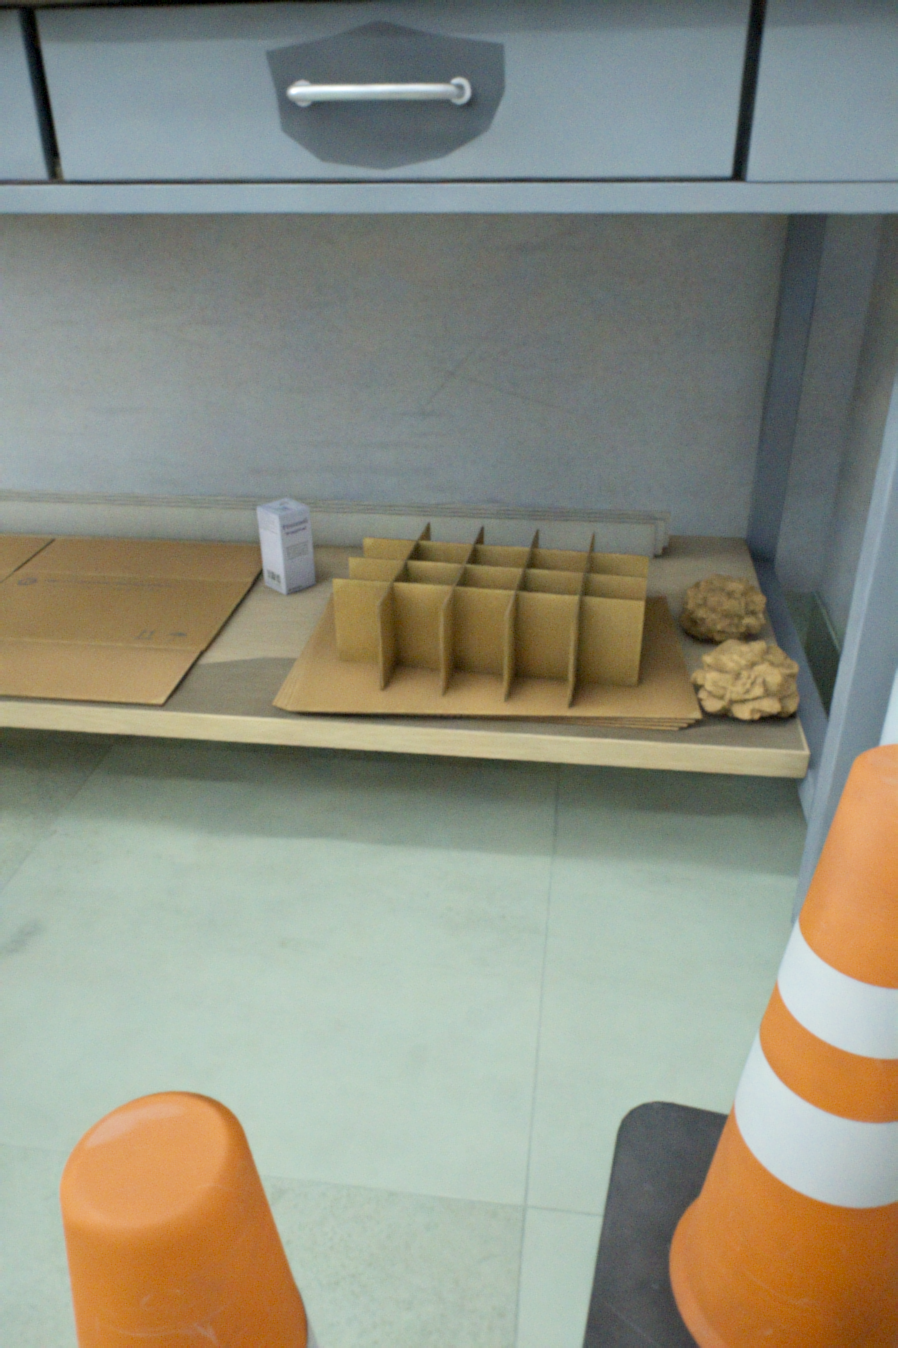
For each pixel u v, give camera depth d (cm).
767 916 110.0
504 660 105.1
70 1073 93.4
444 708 106.6
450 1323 73.9
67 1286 76.6
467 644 111.7
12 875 117.6
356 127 73.7
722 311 140.7
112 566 142.2
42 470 165.9
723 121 70.4
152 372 155.6
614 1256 75.8
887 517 81.4
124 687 112.8
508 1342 72.8
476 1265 77.6
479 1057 94.4
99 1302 32.9
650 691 109.1
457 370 149.3
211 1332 33.8
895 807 50.9
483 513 144.7
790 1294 64.5
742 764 102.6
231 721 108.5
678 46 68.7
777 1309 65.4
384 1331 73.5
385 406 153.3
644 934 107.9
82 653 119.8
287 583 134.1
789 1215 62.5
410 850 120.4
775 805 127.1
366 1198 82.4
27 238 148.6
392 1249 78.7
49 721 111.7
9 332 155.7
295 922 110.2
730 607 116.6
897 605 84.7
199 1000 100.8
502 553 118.7
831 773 93.2
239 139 75.1
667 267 139.0
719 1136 84.4
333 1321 74.2
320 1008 99.7
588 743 103.8
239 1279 34.0
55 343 155.5
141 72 73.8
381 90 68.9
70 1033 97.4
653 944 106.6
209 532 151.0
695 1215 73.5
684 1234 76.2
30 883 116.2
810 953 57.1
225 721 108.6
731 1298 67.9
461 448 154.8
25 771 135.7
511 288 143.0
